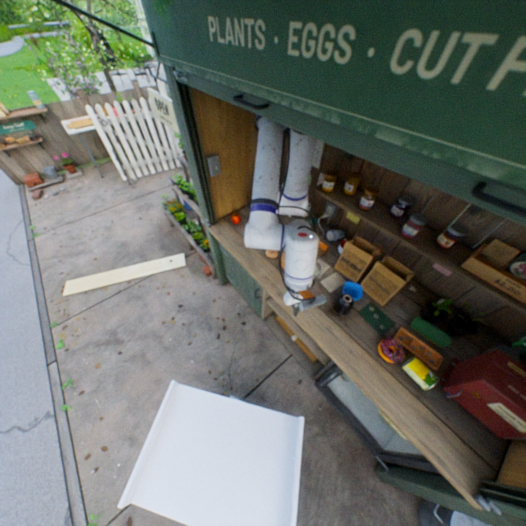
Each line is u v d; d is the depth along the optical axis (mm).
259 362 1763
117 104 2784
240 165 1434
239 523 745
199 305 2096
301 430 856
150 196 3269
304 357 1674
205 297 2152
